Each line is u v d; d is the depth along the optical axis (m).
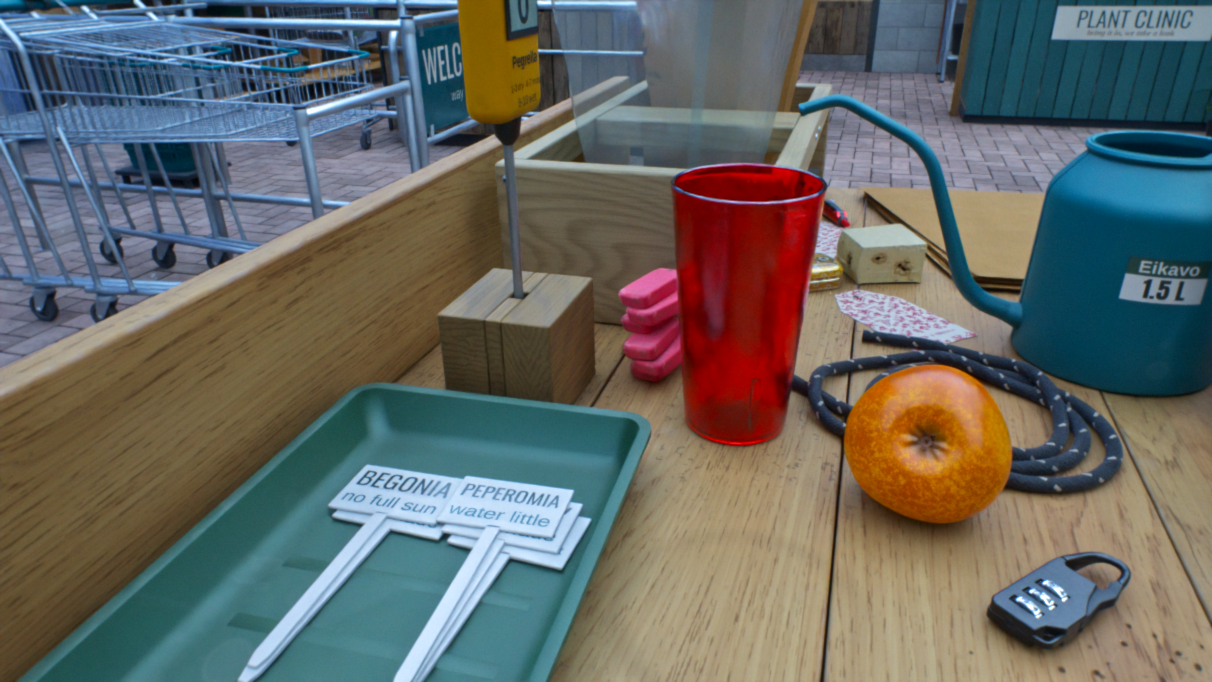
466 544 0.389
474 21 0.409
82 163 4.973
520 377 0.477
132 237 3.673
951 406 0.377
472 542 0.390
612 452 0.449
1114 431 0.468
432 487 0.427
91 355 0.324
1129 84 5.405
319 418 0.448
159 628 0.335
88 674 0.306
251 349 0.410
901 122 5.851
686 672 0.326
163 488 0.366
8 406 0.294
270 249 0.428
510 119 0.434
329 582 0.364
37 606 0.314
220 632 0.345
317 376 0.464
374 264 0.507
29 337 2.728
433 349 0.593
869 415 0.392
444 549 0.390
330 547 0.393
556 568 0.374
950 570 0.378
